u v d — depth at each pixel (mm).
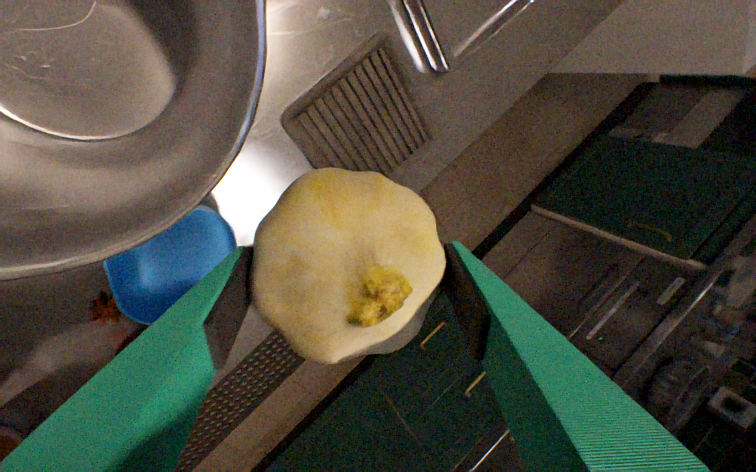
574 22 468
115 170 215
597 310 1383
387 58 364
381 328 76
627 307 1320
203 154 167
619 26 1004
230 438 1604
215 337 68
